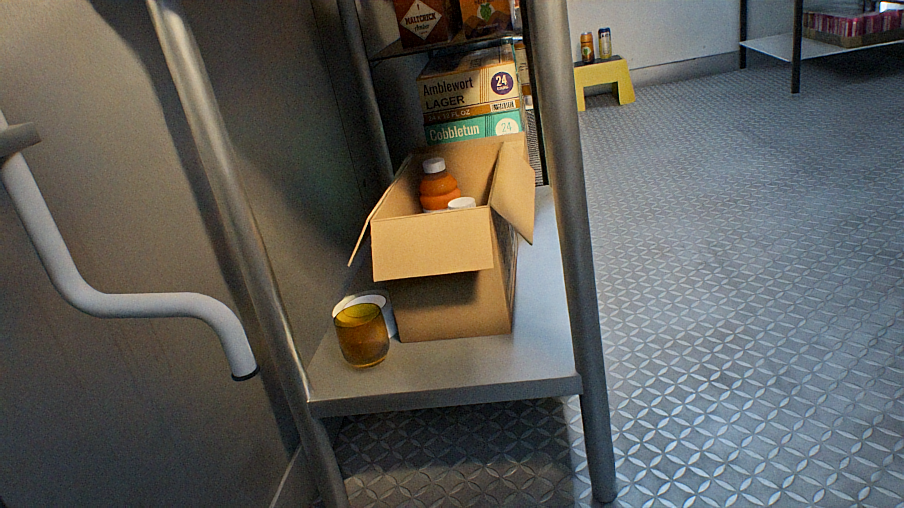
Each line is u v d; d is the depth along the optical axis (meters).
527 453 1.101
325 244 1.340
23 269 0.577
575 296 0.827
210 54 0.963
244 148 1.032
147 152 0.779
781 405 1.094
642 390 1.197
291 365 0.921
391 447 1.181
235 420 0.898
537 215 1.459
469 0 1.600
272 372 1.028
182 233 0.829
